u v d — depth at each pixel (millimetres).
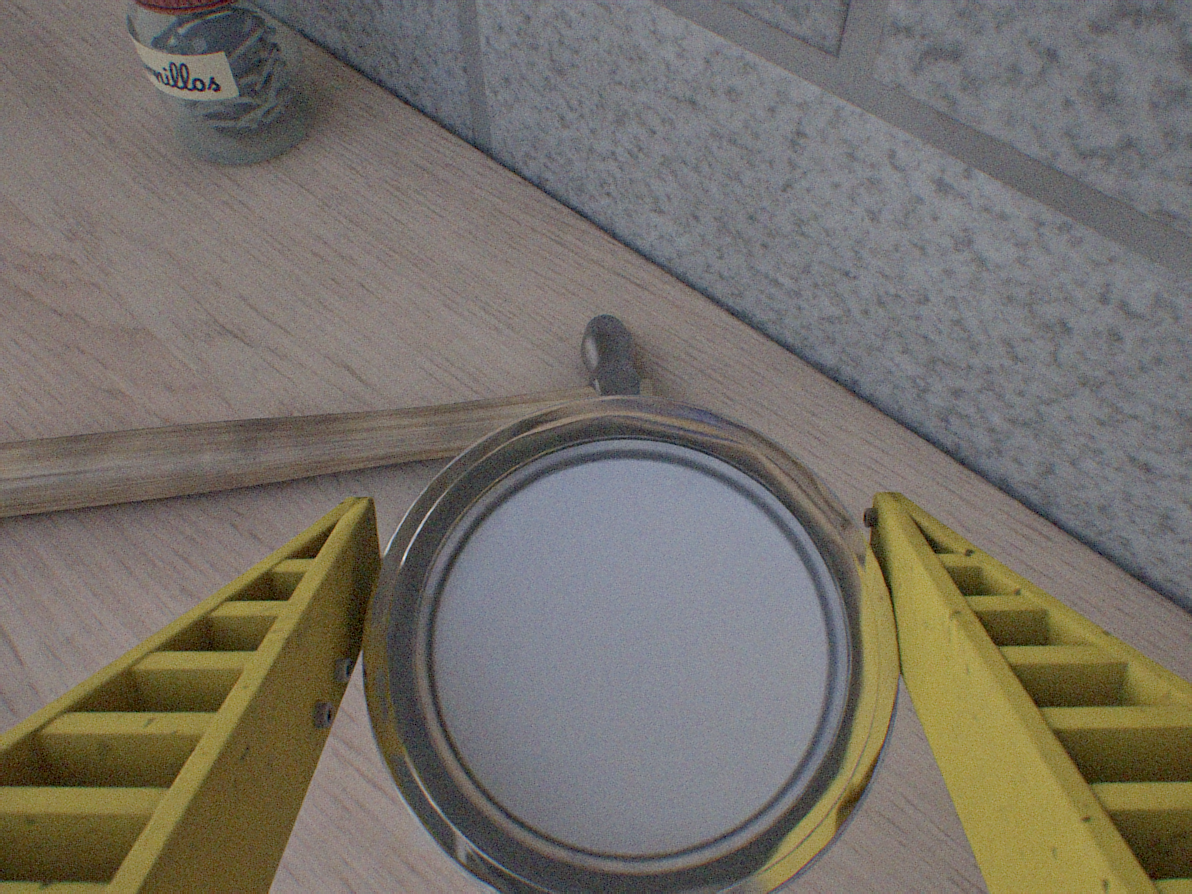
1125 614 366
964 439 404
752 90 367
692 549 143
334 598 129
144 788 88
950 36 297
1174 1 248
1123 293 311
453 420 389
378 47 535
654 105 410
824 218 382
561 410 146
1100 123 281
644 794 130
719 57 368
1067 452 369
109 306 454
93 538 385
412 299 456
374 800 329
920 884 314
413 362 435
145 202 493
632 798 130
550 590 140
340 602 131
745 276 438
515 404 394
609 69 415
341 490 397
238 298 456
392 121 529
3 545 383
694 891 122
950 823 324
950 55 301
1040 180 308
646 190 449
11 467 374
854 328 409
